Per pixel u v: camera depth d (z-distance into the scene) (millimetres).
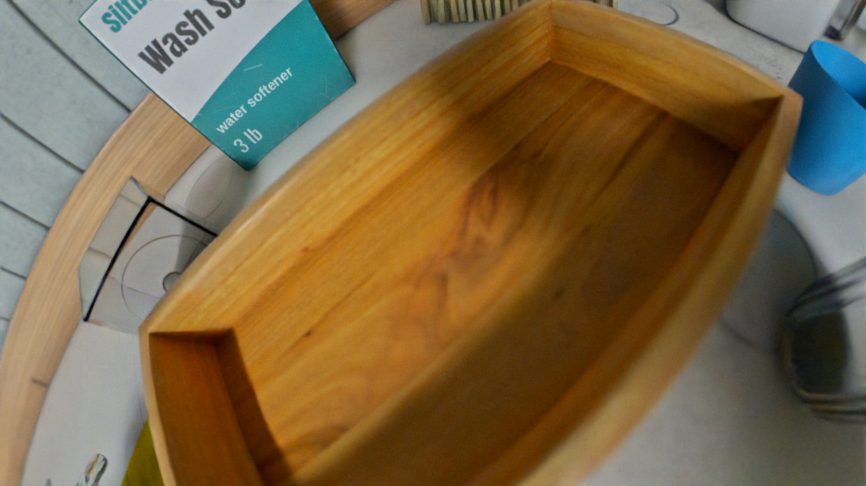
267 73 180
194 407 97
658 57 110
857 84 62
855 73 60
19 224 143
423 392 101
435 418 95
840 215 82
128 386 158
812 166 85
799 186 97
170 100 145
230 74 163
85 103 160
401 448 93
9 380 148
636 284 97
